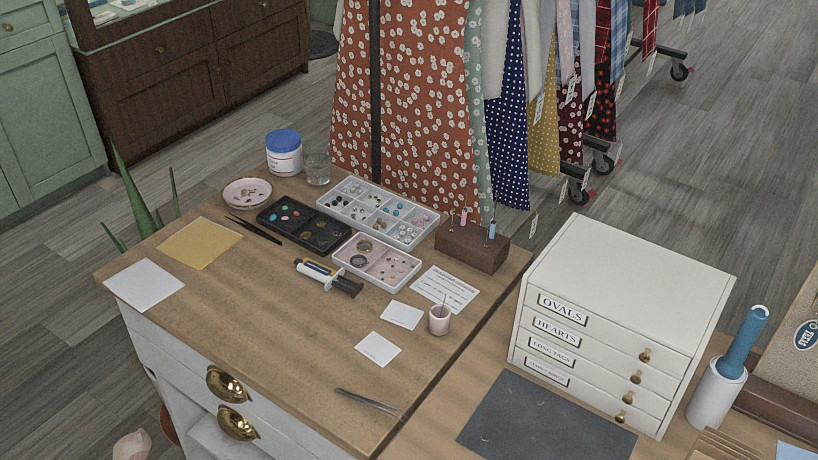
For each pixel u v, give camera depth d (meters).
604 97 2.299
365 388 0.971
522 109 1.782
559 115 2.143
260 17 3.128
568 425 0.927
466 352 1.026
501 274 1.159
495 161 1.920
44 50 2.384
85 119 2.628
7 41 2.265
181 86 2.906
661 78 3.650
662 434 0.901
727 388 0.861
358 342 1.036
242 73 3.183
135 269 1.147
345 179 1.329
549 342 0.932
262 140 3.092
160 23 2.683
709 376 0.876
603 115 2.338
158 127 2.889
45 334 2.183
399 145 1.763
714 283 0.889
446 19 1.457
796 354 0.887
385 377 0.986
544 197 2.807
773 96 3.523
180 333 1.046
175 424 1.463
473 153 1.717
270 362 1.003
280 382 0.975
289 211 1.272
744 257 2.547
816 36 4.121
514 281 1.160
